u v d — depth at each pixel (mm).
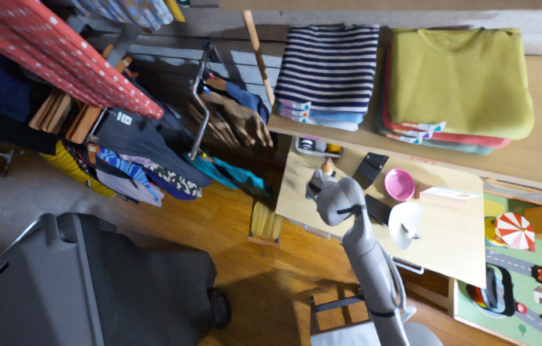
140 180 1082
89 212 2152
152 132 941
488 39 370
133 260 936
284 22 535
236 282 1570
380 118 420
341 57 437
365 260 344
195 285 1247
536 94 387
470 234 685
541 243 841
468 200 715
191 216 1839
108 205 2117
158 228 1886
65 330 586
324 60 448
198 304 1166
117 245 908
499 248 868
